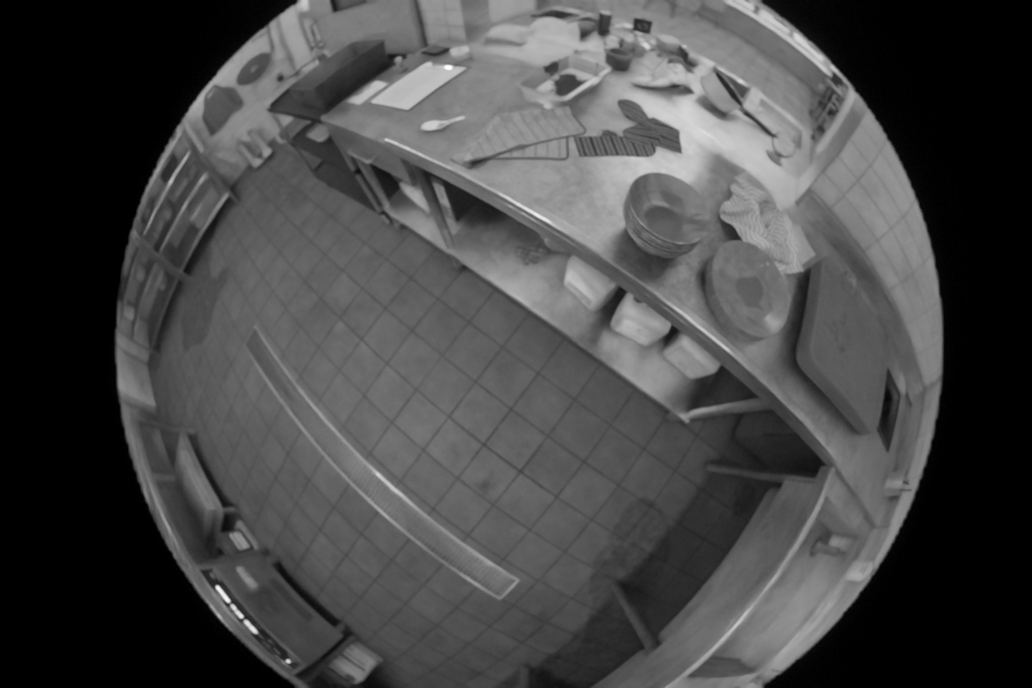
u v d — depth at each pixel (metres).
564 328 1.379
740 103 0.803
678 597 1.277
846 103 0.426
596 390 1.545
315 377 1.563
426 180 1.001
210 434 1.462
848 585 0.398
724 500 1.402
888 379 0.637
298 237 1.771
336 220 1.786
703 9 2.873
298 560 1.307
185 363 1.580
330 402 1.533
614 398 1.536
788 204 0.763
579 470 1.463
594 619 1.267
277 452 1.462
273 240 1.778
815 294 0.631
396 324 1.624
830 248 0.732
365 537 1.373
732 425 1.492
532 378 1.560
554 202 0.740
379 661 1.115
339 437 1.494
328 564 1.318
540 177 0.758
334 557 1.332
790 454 1.112
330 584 1.284
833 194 0.601
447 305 1.643
